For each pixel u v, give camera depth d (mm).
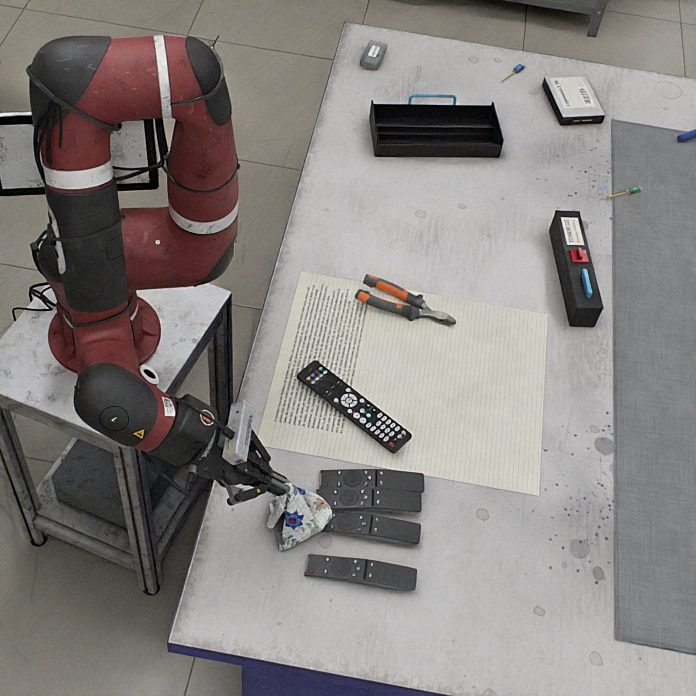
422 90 2295
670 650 1503
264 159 3228
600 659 1485
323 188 2067
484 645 1485
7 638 2198
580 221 1983
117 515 2182
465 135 2182
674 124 2291
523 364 1819
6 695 2122
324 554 1555
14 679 2144
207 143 1339
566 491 1661
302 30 3679
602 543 1606
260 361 1777
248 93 3430
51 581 2287
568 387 1796
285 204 3108
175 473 2309
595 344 1864
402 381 1774
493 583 1548
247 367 1767
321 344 1811
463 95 2296
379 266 1943
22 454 2058
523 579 1556
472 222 2039
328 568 1528
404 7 3825
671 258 2017
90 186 1296
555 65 2395
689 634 1519
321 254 1951
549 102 2305
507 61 2390
